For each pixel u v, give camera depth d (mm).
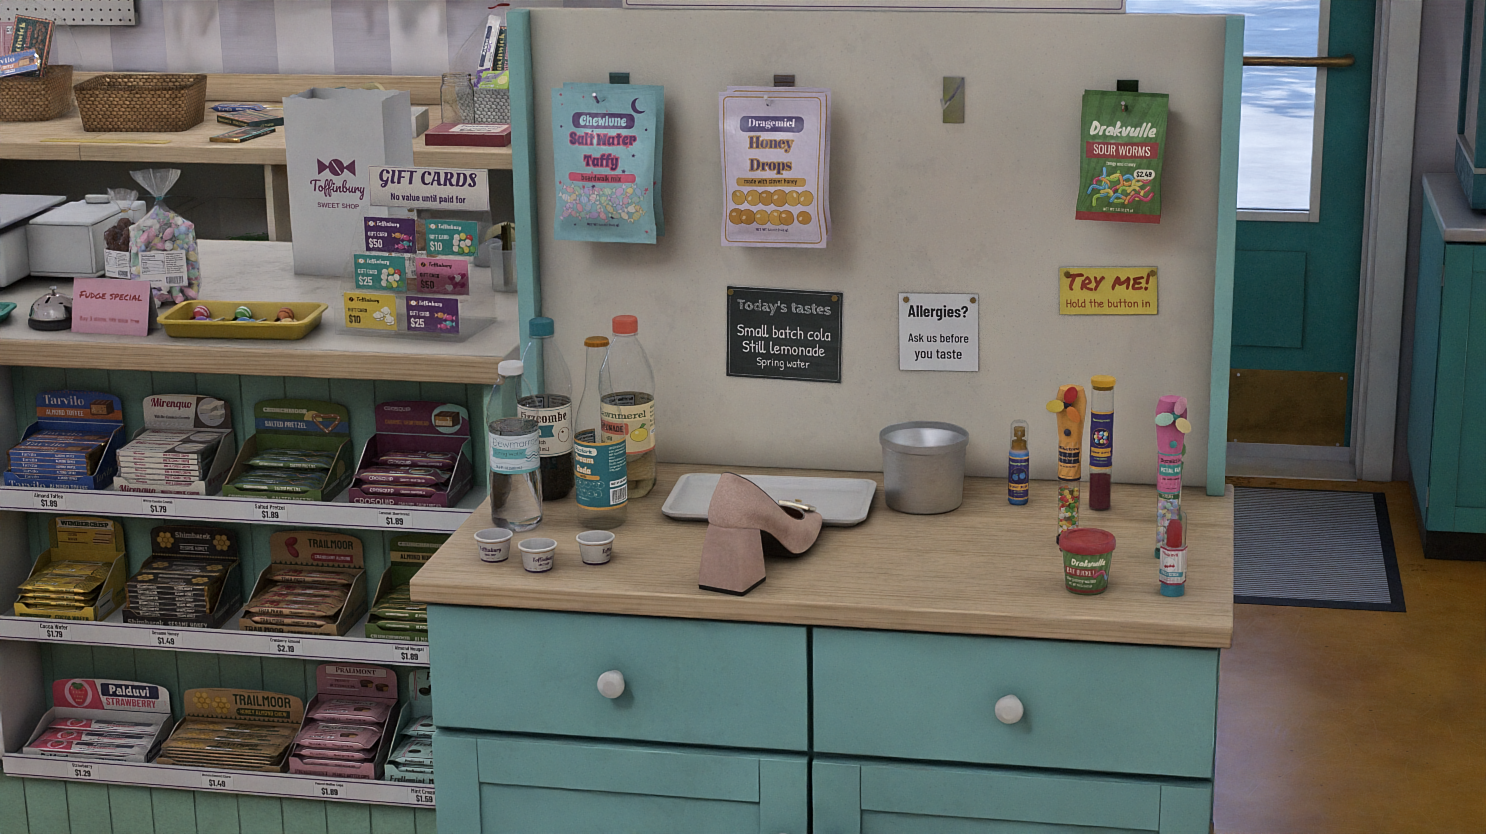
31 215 4120
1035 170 2980
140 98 5706
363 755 3836
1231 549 2832
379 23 6053
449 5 6005
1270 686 4678
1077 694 2670
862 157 3018
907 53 2970
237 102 6143
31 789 3980
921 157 3003
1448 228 5058
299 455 3819
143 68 6210
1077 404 2796
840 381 3103
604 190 2986
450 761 2839
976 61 2956
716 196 3069
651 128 2972
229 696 3980
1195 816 2676
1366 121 5783
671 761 2783
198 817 3932
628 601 2731
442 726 2837
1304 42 13348
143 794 3940
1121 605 2663
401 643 3749
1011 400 3069
